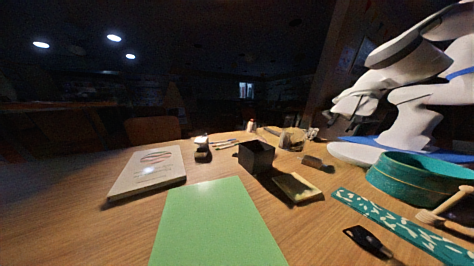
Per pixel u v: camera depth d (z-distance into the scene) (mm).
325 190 263
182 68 5379
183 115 2865
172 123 1038
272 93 7567
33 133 2671
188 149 478
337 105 397
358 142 640
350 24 1478
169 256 147
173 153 410
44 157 1571
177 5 1762
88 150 1784
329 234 178
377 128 2106
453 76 428
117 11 1882
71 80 3860
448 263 145
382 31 1905
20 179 301
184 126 2989
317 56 3889
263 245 158
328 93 1897
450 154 501
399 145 556
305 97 5798
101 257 152
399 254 155
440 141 2144
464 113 2726
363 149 404
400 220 194
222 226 182
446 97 443
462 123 2595
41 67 3422
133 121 902
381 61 319
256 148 391
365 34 1691
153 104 5096
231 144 530
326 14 1954
